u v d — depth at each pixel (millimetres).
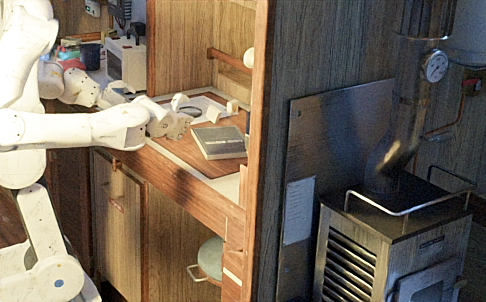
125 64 2700
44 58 3031
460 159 1808
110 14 3381
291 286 1577
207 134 2419
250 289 1522
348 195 1446
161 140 2400
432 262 1485
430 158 1735
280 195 1484
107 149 2608
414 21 1338
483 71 1714
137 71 2732
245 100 2734
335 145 1503
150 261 2530
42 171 2153
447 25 1384
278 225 1511
